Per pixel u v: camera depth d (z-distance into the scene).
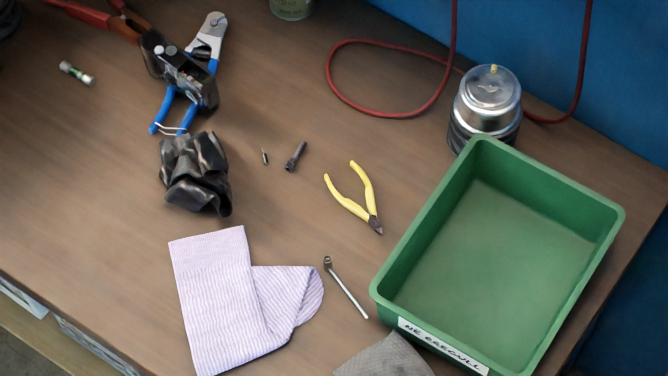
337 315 1.348
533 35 1.352
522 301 1.347
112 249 1.382
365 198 1.401
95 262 1.377
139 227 1.392
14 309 2.036
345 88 1.456
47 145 1.434
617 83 1.331
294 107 1.448
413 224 1.288
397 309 1.253
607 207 1.296
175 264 1.369
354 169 1.413
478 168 1.380
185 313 1.347
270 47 1.480
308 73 1.465
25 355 2.247
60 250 1.383
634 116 1.364
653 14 1.193
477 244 1.373
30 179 1.418
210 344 1.325
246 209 1.398
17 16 1.477
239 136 1.434
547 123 1.409
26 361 2.242
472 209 1.390
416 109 1.444
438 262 1.366
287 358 1.331
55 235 1.390
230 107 1.449
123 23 1.470
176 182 1.381
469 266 1.364
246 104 1.450
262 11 1.500
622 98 1.349
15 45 1.488
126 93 1.459
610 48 1.285
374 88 1.456
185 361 1.331
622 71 1.306
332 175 1.413
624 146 1.429
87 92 1.460
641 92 1.317
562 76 1.385
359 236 1.384
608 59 1.303
